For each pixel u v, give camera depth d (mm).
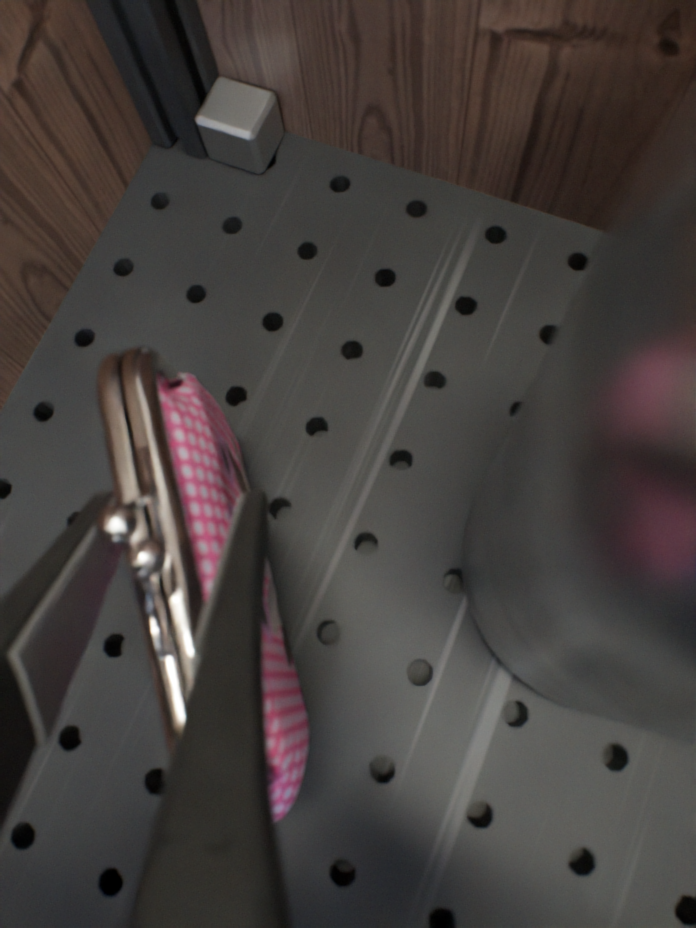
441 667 178
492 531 116
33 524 195
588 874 165
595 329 57
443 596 183
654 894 162
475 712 175
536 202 208
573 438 64
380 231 212
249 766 69
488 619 145
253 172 219
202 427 136
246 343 206
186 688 106
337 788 173
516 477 92
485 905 164
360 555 187
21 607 93
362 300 207
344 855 169
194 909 56
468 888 165
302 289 209
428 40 170
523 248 208
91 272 215
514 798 169
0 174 172
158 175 223
